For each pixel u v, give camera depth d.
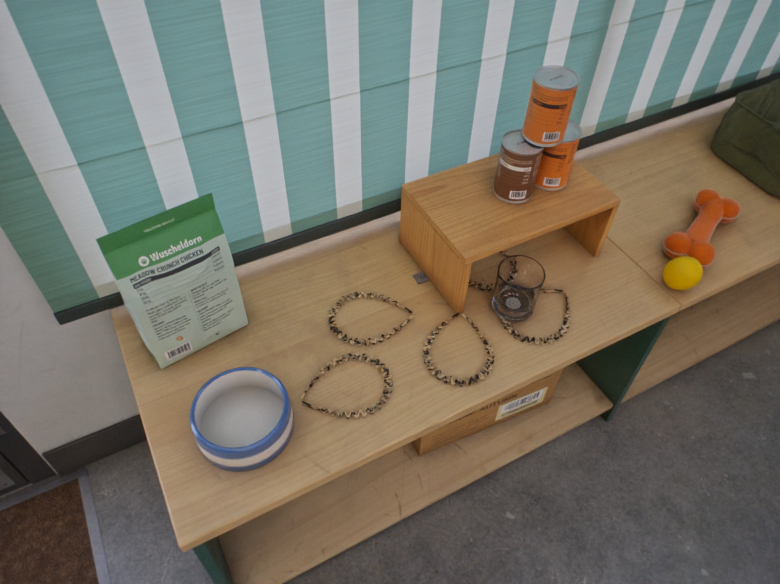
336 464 0.905
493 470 1.313
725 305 1.629
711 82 1.497
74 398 1.220
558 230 1.262
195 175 0.971
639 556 1.261
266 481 0.885
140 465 1.372
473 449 1.332
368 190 1.180
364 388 0.995
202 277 0.929
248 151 0.989
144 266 0.874
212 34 0.836
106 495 1.324
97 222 0.944
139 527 1.280
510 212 1.076
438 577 1.225
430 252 1.112
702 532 1.297
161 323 0.938
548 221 1.062
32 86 0.772
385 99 1.051
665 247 1.194
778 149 1.301
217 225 0.919
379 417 0.960
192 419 0.881
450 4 0.987
